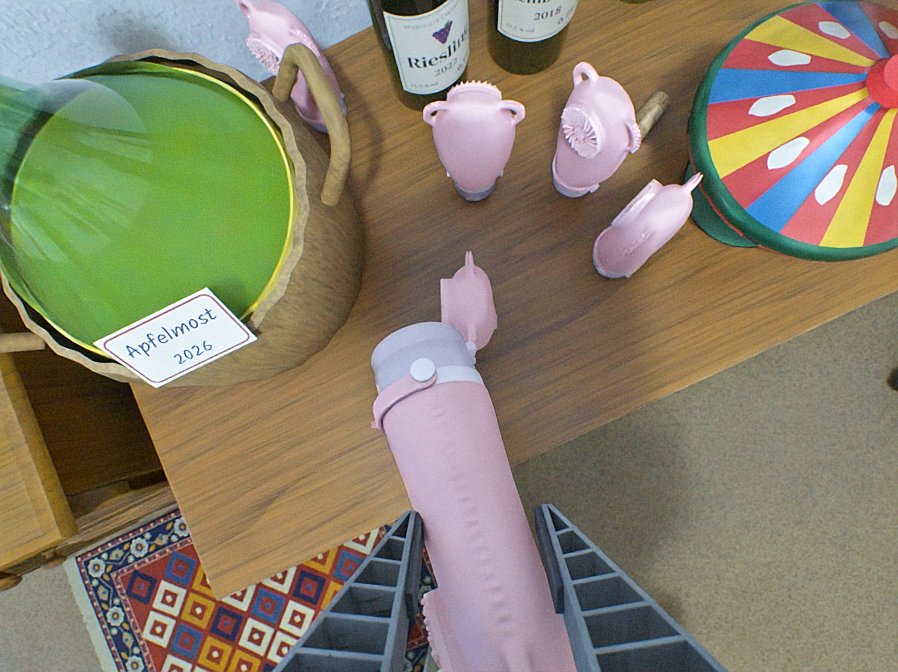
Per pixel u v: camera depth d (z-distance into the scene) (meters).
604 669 0.090
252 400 0.446
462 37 0.375
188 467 0.447
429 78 0.395
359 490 0.433
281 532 0.436
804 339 1.096
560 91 0.442
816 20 0.308
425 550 1.127
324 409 0.440
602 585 0.109
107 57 0.395
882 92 0.267
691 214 0.423
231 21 0.413
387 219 0.447
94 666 1.175
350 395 0.439
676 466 1.100
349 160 0.281
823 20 0.307
